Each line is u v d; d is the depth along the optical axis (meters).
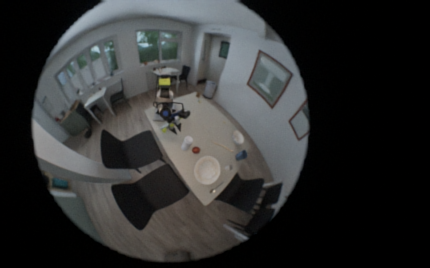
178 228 0.377
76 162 0.196
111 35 0.561
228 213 0.399
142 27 0.775
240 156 0.411
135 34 0.881
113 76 1.435
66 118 0.710
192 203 0.708
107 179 0.488
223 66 2.064
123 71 1.545
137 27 0.720
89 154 1.032
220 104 2.084
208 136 0.623
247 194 0.258
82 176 0.210
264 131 0.911
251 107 1.167
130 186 0.475
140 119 1.693
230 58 1.048
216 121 0.728
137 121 1.657
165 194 0.552
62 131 0.773
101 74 1.265
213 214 0.487
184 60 2.198
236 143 0.524
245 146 0.530
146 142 0.904
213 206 0.604
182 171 0.458
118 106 2.006
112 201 0.574
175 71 1.737
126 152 0.801
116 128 1.524
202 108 0.843
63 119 0.613
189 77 2.758
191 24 0.948
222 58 1.867
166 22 0.829
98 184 0.698
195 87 2.707
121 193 0.329
